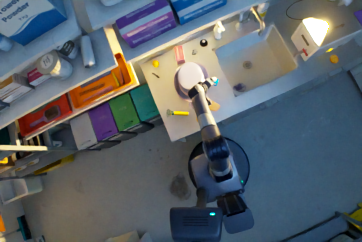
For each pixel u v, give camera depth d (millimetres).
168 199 2225
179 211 668
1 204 2166
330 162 2051
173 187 2235
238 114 1514
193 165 1357
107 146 2246
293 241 1881
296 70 1349
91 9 689
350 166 2014
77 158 2429
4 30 585
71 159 2382
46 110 1269
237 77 1609
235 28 1437
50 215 2381
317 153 2082
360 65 1863
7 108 1010
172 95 1440
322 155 2072
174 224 644
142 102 1807
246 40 1513
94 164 2390
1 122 1007
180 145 2286
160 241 2175
